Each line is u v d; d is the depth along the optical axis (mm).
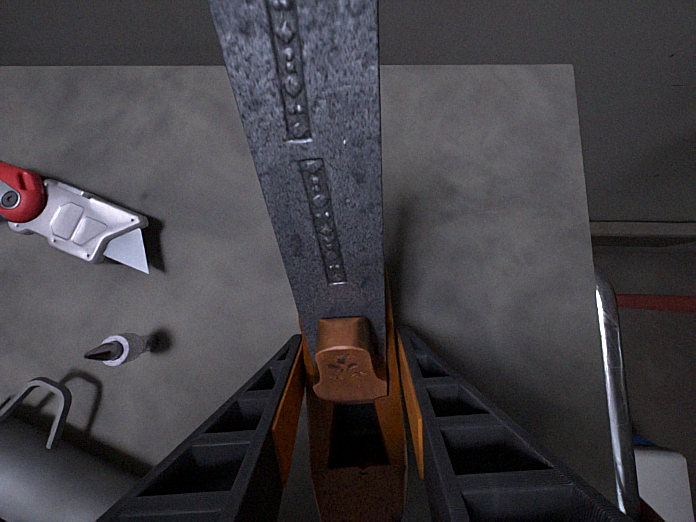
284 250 74
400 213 155
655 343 1061
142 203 160
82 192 144
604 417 137
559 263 149
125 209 146
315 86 52
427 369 102
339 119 55
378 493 109
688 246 984
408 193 156
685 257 1105
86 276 154
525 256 150
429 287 149
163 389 145
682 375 1042
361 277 80
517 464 68
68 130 168
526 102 163
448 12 203
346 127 56
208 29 220
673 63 242
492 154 158
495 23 210
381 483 110
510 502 57
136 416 143
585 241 150
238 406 87
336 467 113
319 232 71
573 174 155
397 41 227
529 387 140
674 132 338
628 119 316
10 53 246
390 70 168
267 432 74
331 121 56
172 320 150
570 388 139
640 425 1021
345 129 56
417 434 79
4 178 141
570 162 157
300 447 139
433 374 98
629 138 352
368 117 55
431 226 153
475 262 150
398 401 107
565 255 149
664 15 202
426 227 153
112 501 118
